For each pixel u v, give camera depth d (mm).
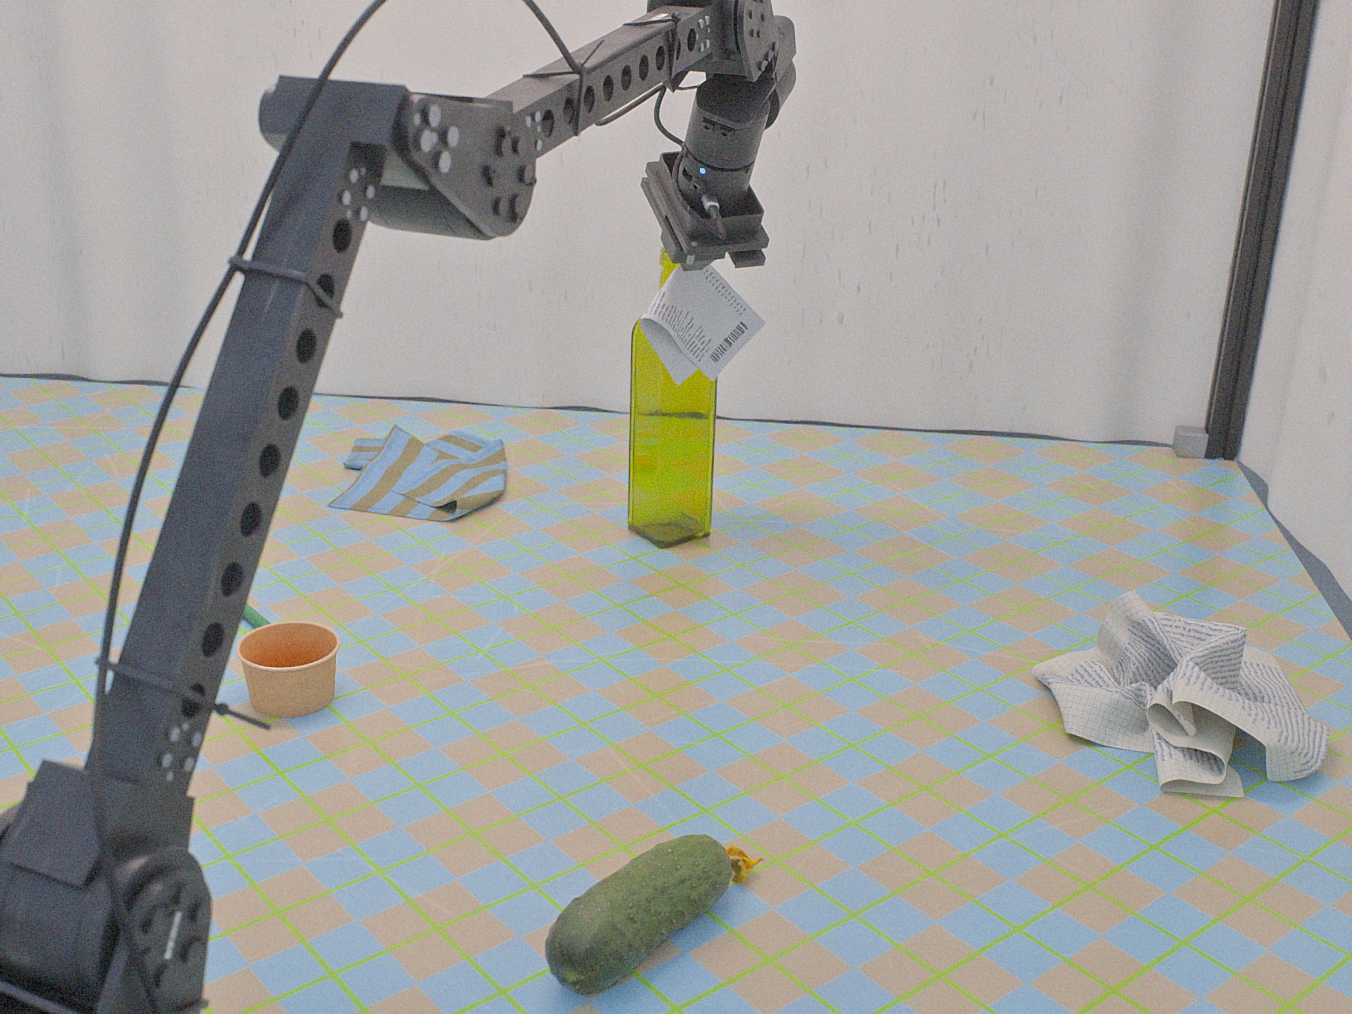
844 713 1112
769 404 1690
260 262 680
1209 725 1060
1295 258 1492
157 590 649
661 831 972
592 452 1589
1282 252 1517
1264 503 1819
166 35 1604
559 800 1001
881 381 1665
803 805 1002
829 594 1293
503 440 1616
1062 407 1654
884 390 1669
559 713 1103
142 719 634
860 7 1522
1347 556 1317
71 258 1723
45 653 1165
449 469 1500
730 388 1685
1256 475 1807
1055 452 1622
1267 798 1020
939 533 1417
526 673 1156
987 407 1670
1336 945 879
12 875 613
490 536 1387
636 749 1061
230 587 674
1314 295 1397
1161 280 1595
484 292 1675
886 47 1531
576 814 987
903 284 1622
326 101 693
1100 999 833
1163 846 967
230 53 1615
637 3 1539
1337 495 1350
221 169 1663
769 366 1673
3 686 1118
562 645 1199
